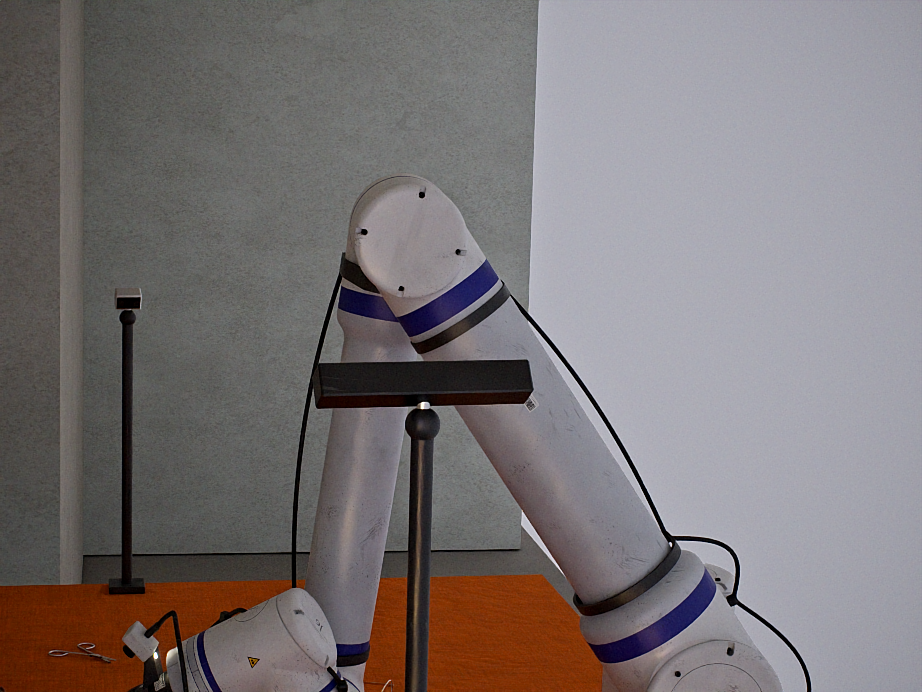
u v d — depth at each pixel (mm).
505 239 6758
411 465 1548
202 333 6628
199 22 6479
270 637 2156
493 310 2112
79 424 5923
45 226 3821
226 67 6515
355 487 2276
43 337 3851
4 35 3757
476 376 1543
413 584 1558
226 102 6531
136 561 6628
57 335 3856
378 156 6643
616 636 2162
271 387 6695
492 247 6755
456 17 6620
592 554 2155
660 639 2152
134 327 6587
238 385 6675
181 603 3293
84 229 6512
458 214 2072
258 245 6618
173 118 6509
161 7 6451
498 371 1550
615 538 2152
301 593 2193
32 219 3815
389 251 2069
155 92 6487
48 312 3846
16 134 3787
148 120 6497
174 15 6462
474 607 3321
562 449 2134
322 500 2300
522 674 2964
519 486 2156
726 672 2158
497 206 6737
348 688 2220
